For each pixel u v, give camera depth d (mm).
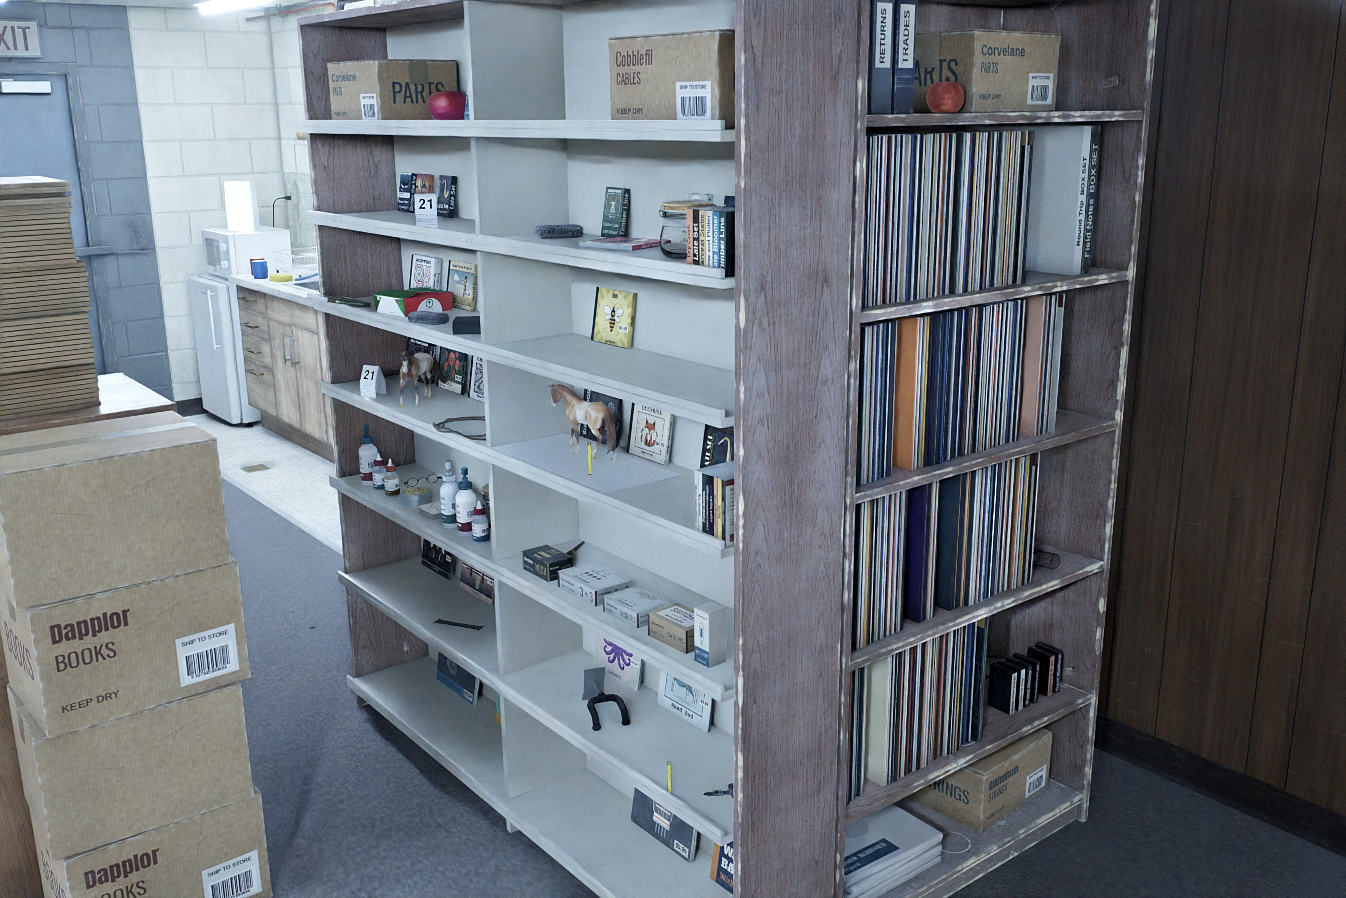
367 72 3026
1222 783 3215
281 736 3616
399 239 3563
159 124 7039
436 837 3105
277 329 6502
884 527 2474
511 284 2799
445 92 2932
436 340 2889
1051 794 3120
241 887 2818
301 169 7303
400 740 3586
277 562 5017
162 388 7345
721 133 1982
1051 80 2604
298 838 3107
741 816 2314
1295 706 3027
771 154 2031
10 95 6575
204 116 7184
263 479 6156
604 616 2592
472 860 3008
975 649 2767
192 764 2677
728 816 2393
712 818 2387
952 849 2894
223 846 2768
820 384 2213
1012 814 3034
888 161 2270
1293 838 3061
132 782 2606
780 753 2348
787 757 2363
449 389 3417
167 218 7169
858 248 2204
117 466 2459
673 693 2803
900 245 2334
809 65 2044
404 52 3350
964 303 2428
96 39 6751
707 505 2201
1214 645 3168
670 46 2092
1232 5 2854
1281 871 2930
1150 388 3186
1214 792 3237
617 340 2741
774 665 2287
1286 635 3012
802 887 2472
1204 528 3134
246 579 4838
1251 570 3054
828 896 2532
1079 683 3071
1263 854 2997
